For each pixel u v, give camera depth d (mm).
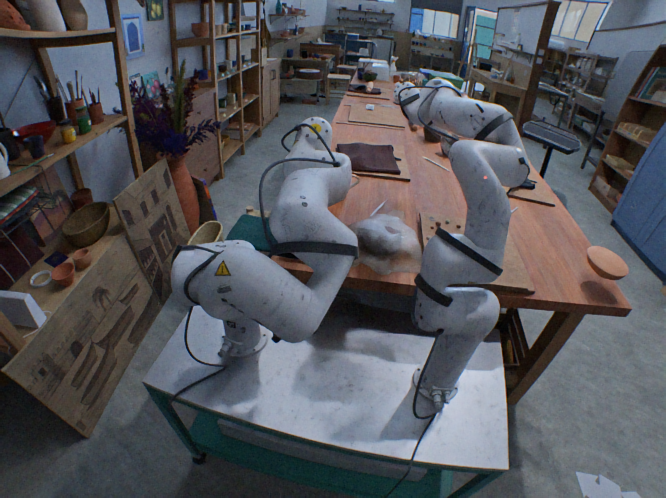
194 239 1660
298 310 468
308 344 924
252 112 3834
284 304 460
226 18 3089
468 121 648
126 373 1432
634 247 2484
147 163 2294
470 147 592
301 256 515
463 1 8006
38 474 1005
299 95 5656
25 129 1131
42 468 1020
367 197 1272
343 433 725
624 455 1153
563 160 4239
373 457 703
